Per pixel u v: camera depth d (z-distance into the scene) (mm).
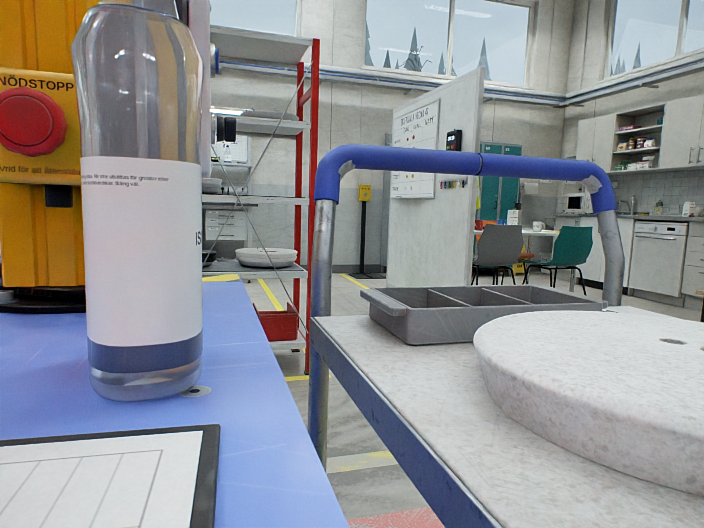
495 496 215
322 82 6139
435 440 264
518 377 272
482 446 259
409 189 4492
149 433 172
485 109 6848
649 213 5557
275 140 6064
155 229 195
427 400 319
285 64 2763
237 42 2430
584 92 6802
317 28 6034
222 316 364
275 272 2467
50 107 292
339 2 6071
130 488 137
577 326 379
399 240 4764
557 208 7377
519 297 608
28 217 366
